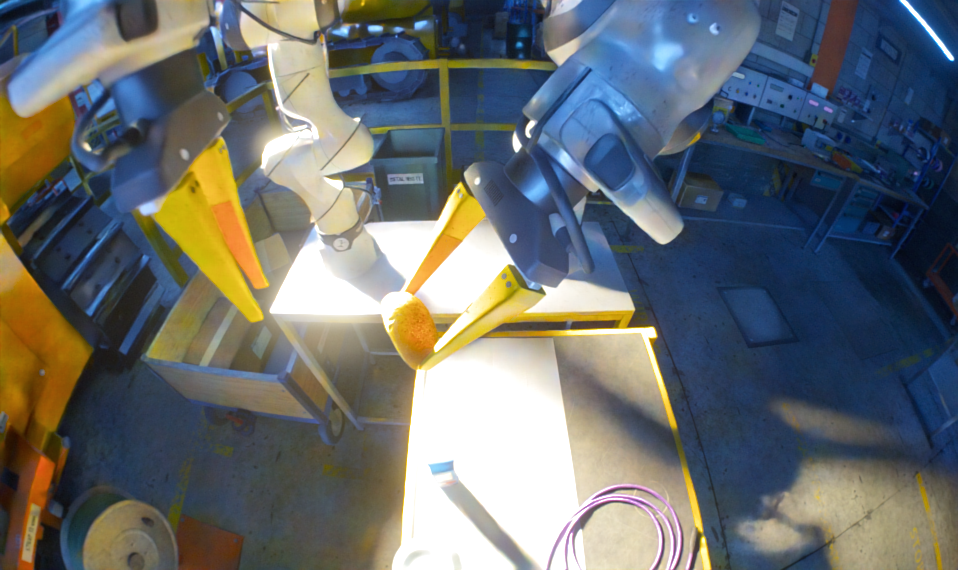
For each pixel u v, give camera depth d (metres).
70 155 2.133
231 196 0.199
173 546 0.660
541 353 0.682
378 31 4.430
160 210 0.132
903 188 1.983
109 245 1.084
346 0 3.582
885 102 1.766
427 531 0.440
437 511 0.464
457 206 0.276
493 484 0.498
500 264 0.915
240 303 0.214
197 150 0.141
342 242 0.793
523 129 0.217
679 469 0.504
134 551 0.484
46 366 0.603
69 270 0.887
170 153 0.114
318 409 1.088
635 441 0.548
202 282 1.271
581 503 0.475
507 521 0.455
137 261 1.262
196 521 0.943
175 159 0.119
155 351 0.954
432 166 1.940
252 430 1.106
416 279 0.318
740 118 2.140
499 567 0.404
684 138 0.261
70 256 0.855
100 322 0.977
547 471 0.514
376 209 1.836
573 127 0.173
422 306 0.303
